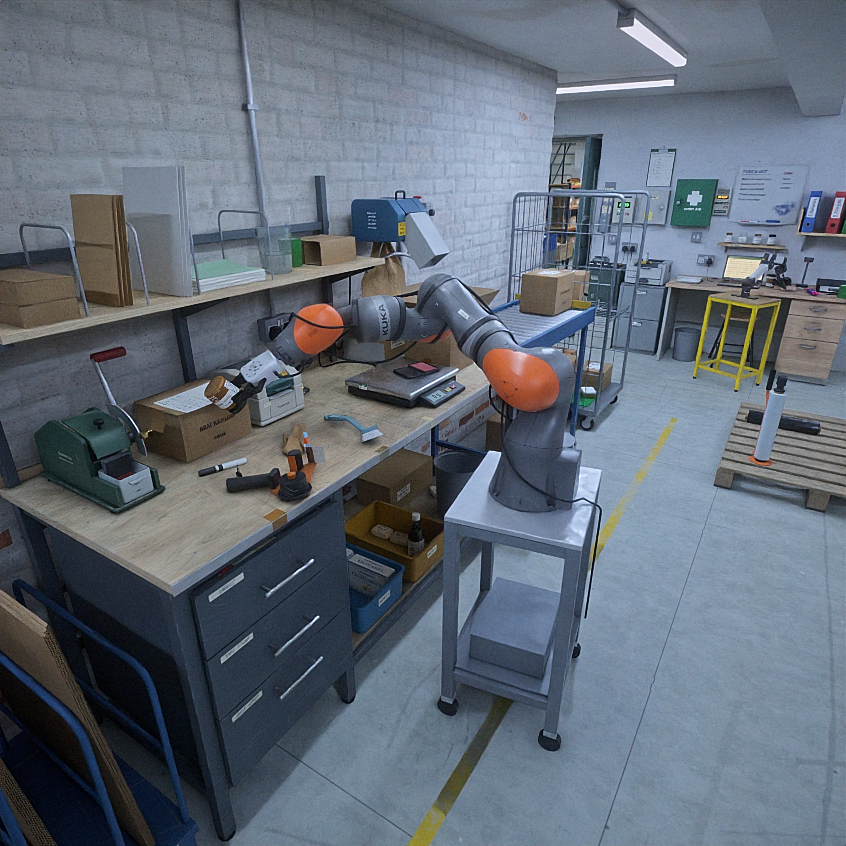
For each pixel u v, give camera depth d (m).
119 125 1.625
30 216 1.487
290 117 2.124
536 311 3.524
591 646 2.220
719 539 2.861
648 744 1.841
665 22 2.667
